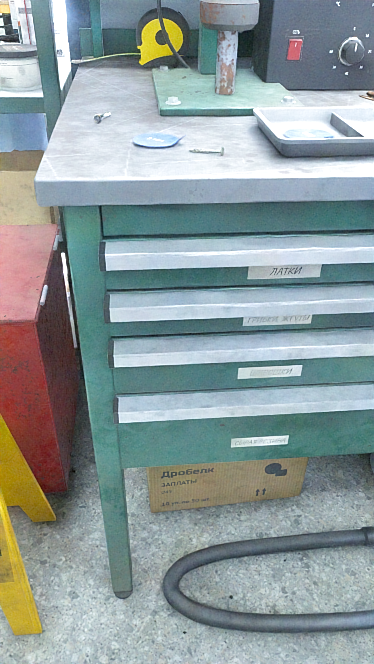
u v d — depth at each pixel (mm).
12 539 894
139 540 1165
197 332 680
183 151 587
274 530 1191
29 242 1165
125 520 903
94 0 991
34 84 1163
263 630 998
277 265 630
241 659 974
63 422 1214
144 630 1012
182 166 547
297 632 1002
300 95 819
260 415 782
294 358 681
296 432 812
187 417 727
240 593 1073
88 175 521
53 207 1354
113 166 543
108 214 575
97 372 701
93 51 1042
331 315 683
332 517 1221
